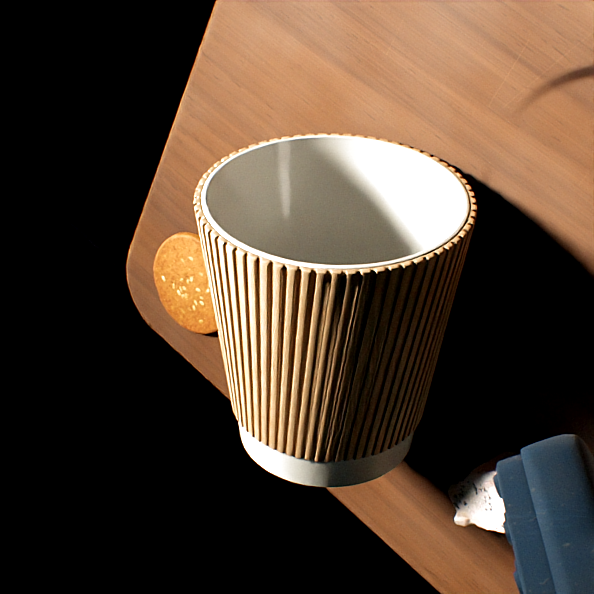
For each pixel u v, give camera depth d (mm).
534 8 468
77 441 1388
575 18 459
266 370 482
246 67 559
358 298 449
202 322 619
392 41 509
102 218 1786
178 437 1546
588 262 487
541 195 490
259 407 500
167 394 1451
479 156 501
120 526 1984
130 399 1433
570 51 465
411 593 1652
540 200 491
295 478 516
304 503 1720
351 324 458
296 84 545
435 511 573
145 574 1984
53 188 1626
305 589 1772
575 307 497
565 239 490
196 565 1901
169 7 1589
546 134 481
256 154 514
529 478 147
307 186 531
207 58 571
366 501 596
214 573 1881
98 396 1916
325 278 444
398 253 535
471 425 545
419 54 503
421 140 515
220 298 480
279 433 501
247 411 508
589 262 487
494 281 515
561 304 500
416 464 571
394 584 1666
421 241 523
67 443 1381
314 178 530
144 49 1639
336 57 528
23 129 1829
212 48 567
